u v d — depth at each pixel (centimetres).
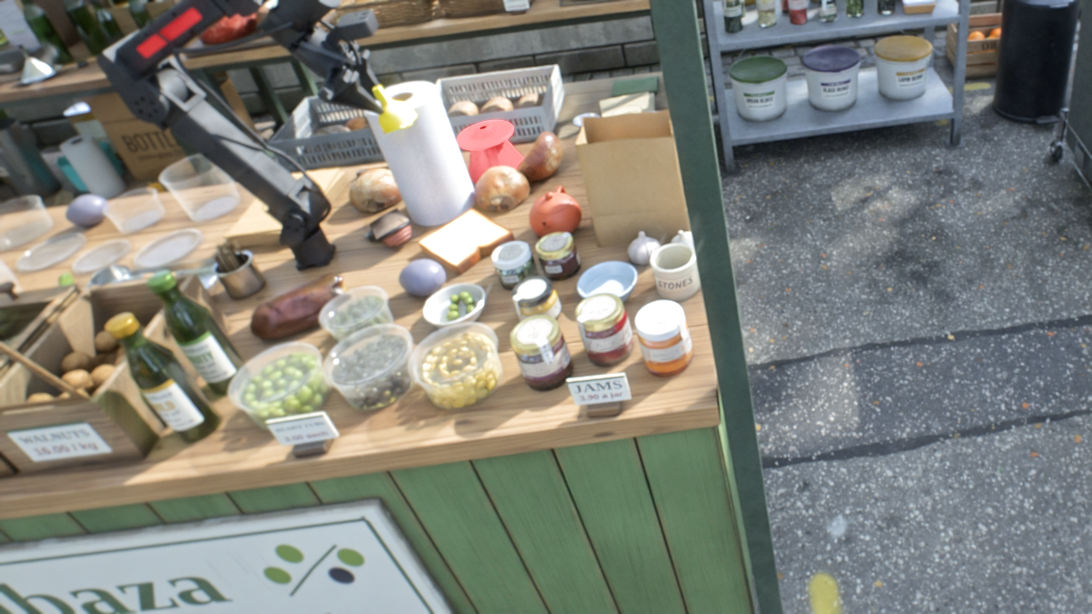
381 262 130.1
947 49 376.2
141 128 276.7
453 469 103.5
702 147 76.1
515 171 141.5
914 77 305.0
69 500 95.5
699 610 132.5
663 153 118.9
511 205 139.8
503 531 112.8
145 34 104.8
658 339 99.0
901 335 225.5
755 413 206.0
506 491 107.5
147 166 285.9
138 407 98.0
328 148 279.9
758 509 112.8
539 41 388.0
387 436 98.4
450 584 119.5
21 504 94.9
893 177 295.1
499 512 110.1
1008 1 299.2
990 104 336.9
